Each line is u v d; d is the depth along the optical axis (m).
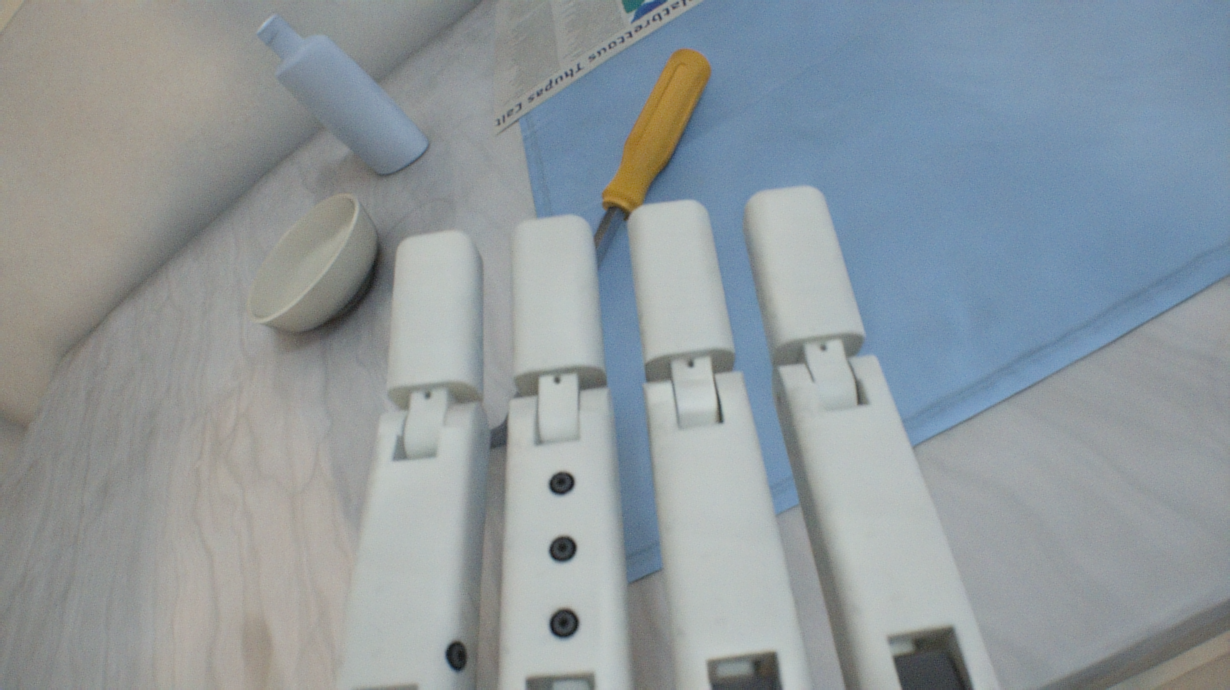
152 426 0.444
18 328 0.677
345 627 0.077
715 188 0.260
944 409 0.167
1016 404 0.159
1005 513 0.147
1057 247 0.173
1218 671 0.684
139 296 0.652
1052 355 0.159
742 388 0.095
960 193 0.199
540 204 0.322
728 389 0.096
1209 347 0.141
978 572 0.144
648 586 0.185
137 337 0.578
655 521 0.194
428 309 0.104
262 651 0.255
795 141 0.250
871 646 0.070
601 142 0.323
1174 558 0.124
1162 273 0.154
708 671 0.075
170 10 0.507
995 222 0.187
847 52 0.263
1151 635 0.122
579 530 0.082
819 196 0.109
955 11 0.243
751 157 0.258
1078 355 0.156
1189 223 0.156
